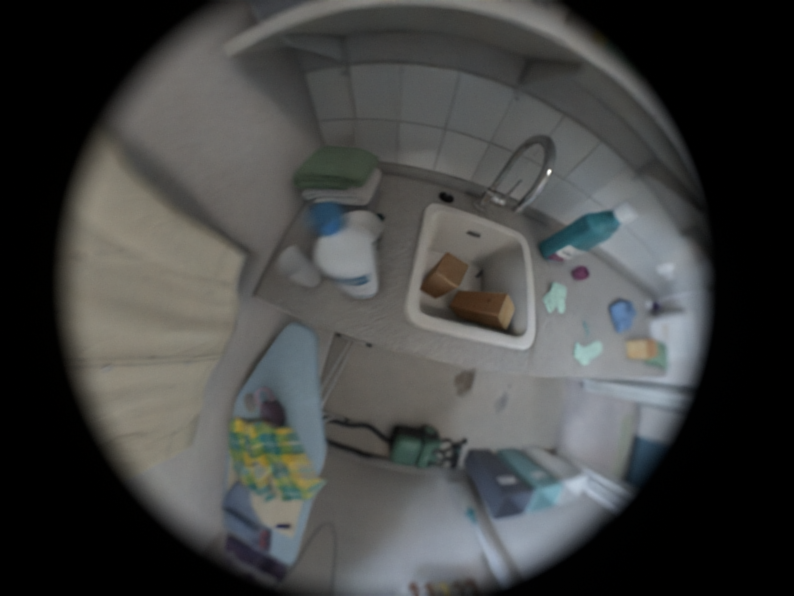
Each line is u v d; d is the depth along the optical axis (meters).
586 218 0.223
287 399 0.286
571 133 0.162
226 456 0.203
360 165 0.307
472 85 0.184
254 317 0.374
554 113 0.151
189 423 0.109
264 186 0.294
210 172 0.162
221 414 0.245
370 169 0.326
